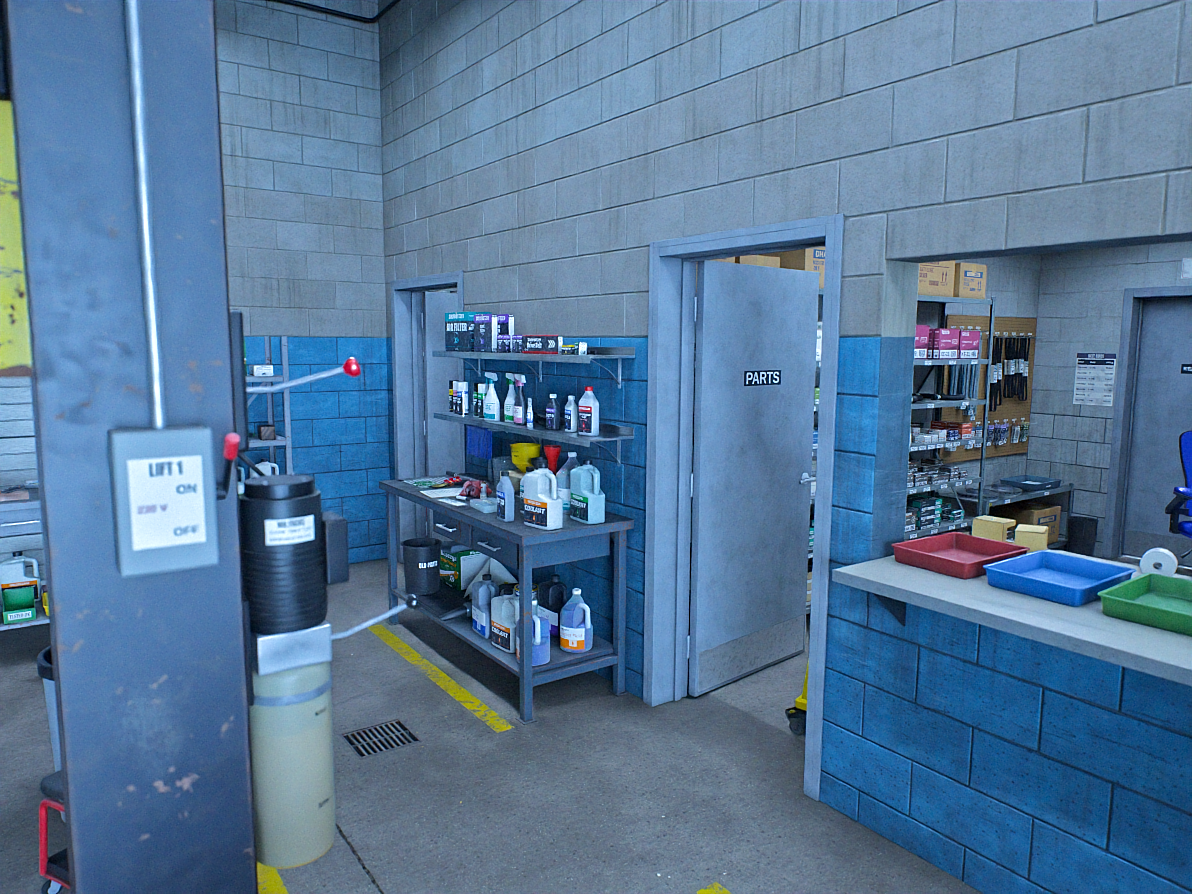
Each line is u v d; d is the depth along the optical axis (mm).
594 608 4277
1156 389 6487
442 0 5219
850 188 2824
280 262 5862
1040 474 7110
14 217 1356
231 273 5684
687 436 3861
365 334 6274
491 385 4591
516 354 4235
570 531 3731
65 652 1390
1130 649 2036
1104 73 2160
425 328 6284
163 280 1417
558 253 4329
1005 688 2493
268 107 5709
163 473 1371
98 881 1456
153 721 1481
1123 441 6593
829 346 2926
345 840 2862
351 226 6128
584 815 3013
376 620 1824
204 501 1413
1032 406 7127
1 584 4623
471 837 2875
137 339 1403
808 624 5080
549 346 4122
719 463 3953
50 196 1312
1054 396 6971
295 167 5854
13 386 4995
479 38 4863
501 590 4537
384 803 3082
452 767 3346
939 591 2504
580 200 4134
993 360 6555
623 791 3176
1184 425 6349
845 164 2834
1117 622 2234
